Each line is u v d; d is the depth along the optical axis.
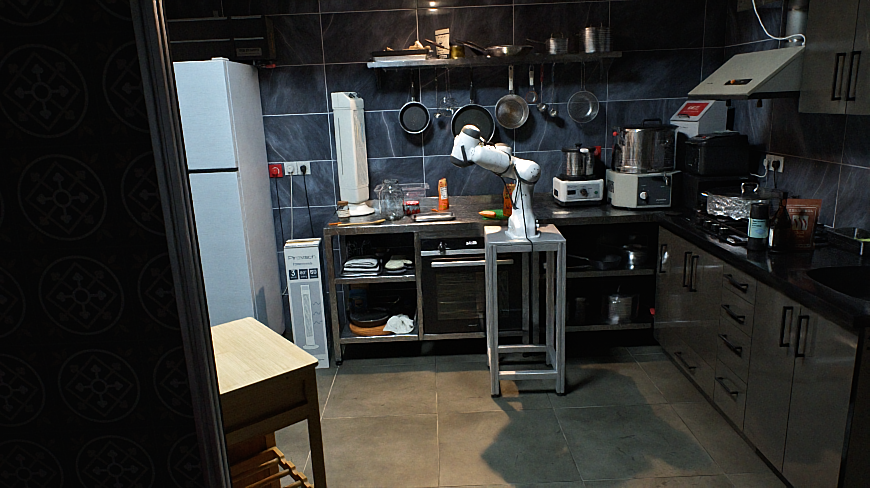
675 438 2.775
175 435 0.629
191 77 3.165
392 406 3.173
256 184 3.659
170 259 0.563
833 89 2.276
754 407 2.505
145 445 0.632
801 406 2.178
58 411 0.621
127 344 0.604
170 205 0.554
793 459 2.242
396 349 3.889
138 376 0.612
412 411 3.113
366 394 3.314
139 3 0.510
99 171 0.561
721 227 2.971
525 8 3.748
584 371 3.475
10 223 0.572
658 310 3.544
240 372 1.654
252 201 3.563
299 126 3.909
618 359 3.610
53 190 0.565
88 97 0.545
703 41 3.808
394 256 3.780
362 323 3.713
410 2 3.732
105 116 0.549
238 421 1.610
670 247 3.324
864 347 1.876
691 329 3.094
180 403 0.620
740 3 2.979
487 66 3.830
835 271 2.326
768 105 3.352
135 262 0.583
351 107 3.648
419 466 2.647
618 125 3.748
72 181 0.563
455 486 2.504
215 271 3.426
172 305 0.594
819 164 2.935
